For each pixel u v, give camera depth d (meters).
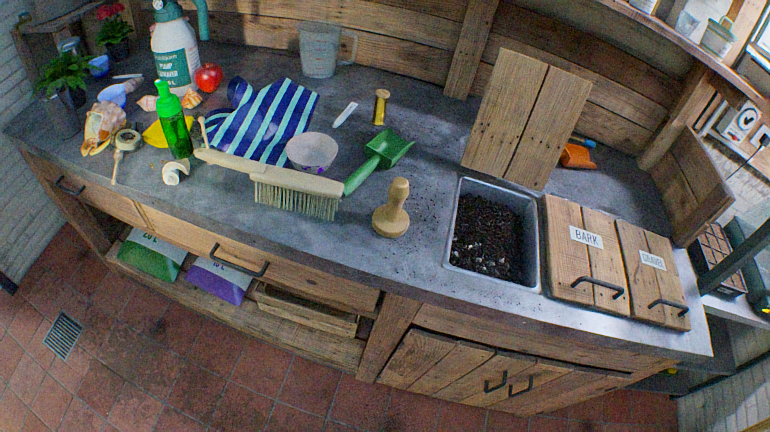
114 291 1.251
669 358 0.507
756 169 0.708
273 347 1.253
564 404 0.925
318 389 1.173
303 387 1.169
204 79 0.729
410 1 0.779
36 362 0.927
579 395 0.778
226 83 0.822
